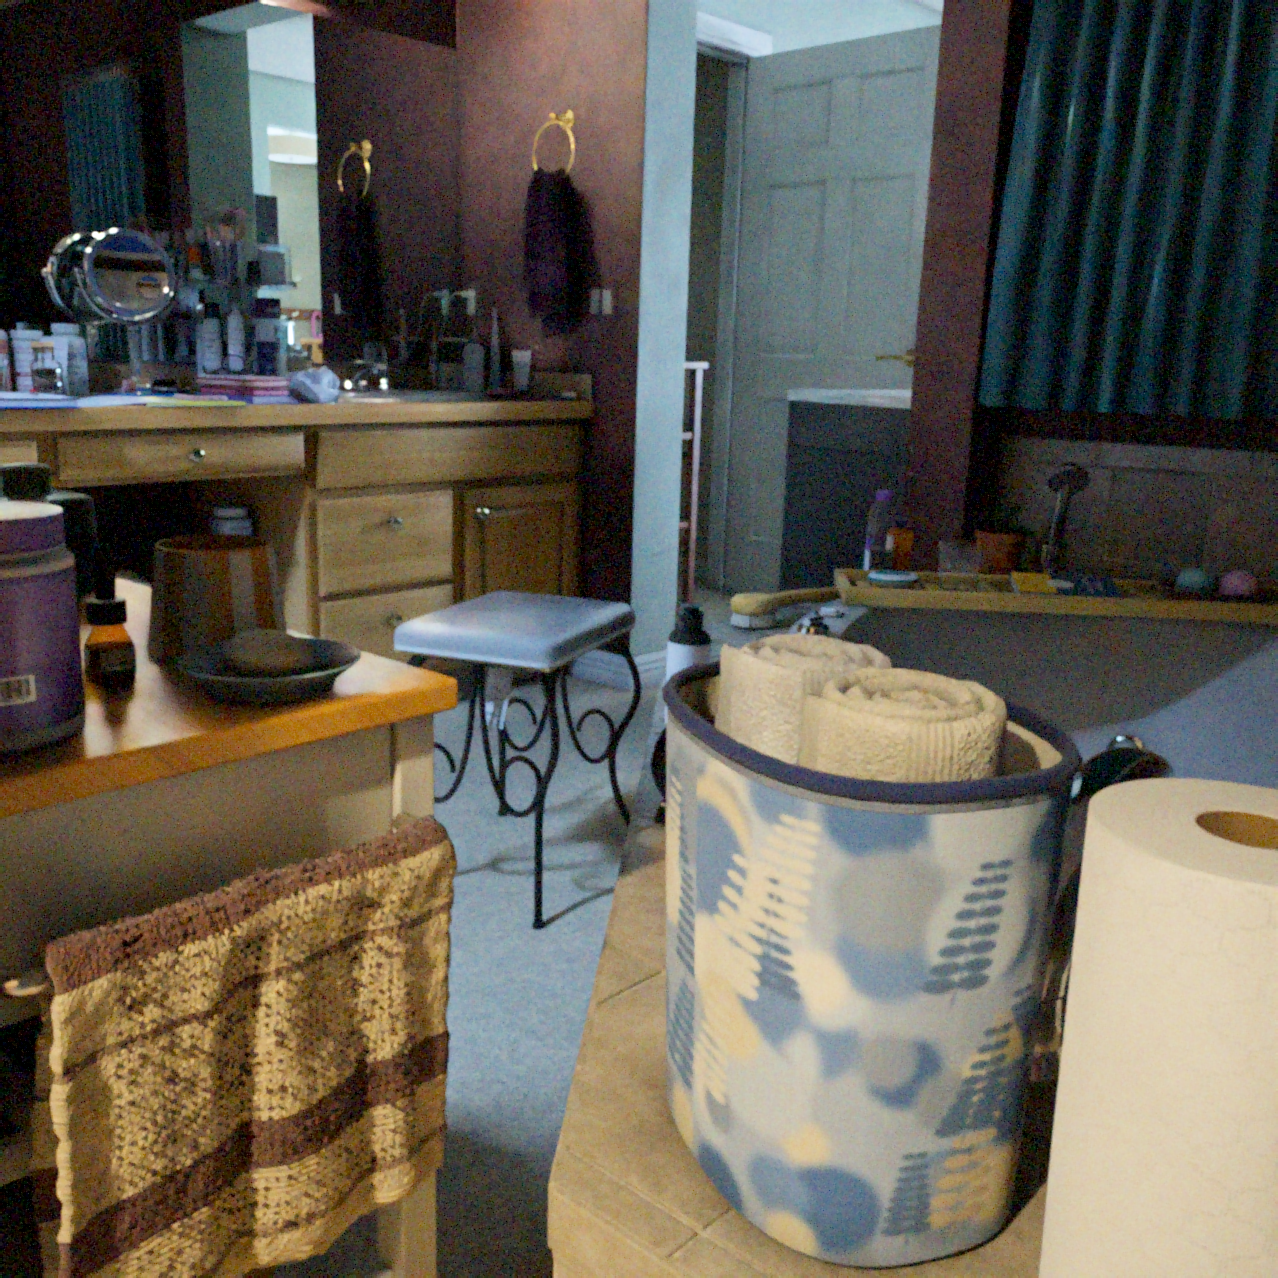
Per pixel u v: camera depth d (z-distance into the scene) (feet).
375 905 2.490
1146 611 7.009
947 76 8.925
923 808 1.928
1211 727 7.382
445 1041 2.696
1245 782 7.169
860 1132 2.074
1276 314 7.586
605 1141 2.484
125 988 2.117
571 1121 2.547
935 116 9.026
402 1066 2.596
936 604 7.100
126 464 8.584
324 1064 2.452
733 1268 2.151
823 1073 2.067
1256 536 8.426
